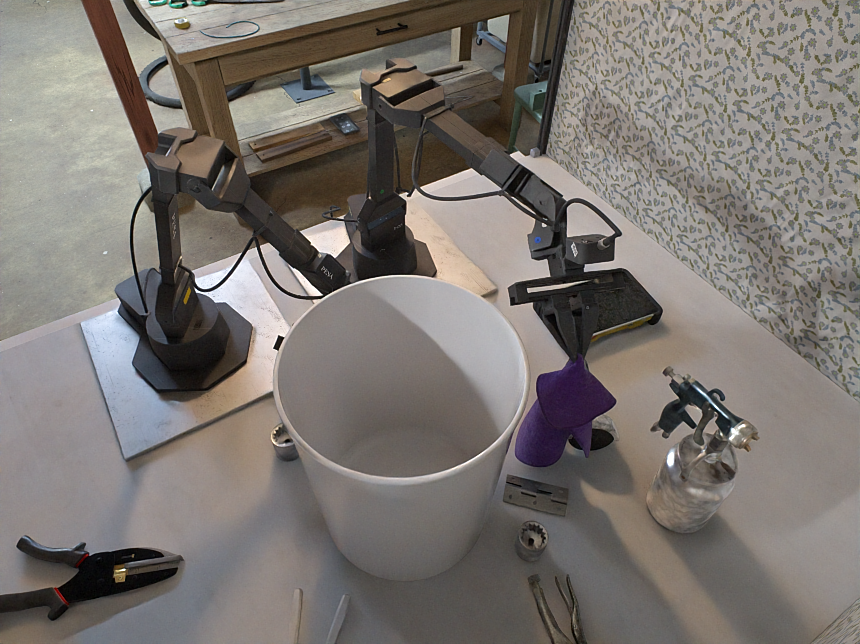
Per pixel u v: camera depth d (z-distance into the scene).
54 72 3.608
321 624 0.845
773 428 1.065
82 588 0.856
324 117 3.016
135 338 1.155
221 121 2.384
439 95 0.918
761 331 1.210
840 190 0.985
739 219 1.169
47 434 1.029
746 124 1.079
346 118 3.008
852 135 0.937
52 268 2.549
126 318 1.175
